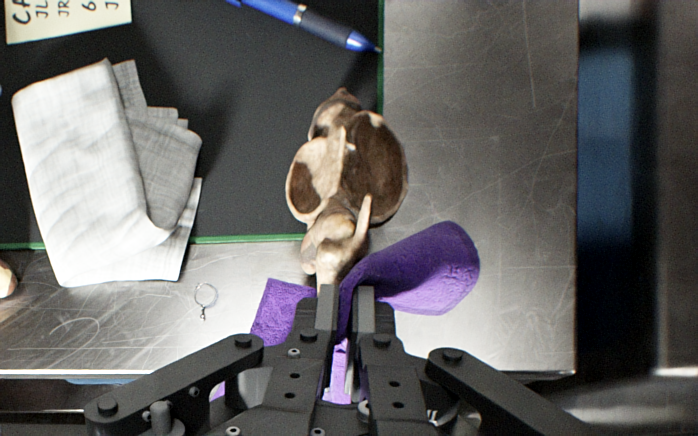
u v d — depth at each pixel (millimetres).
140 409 150
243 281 380
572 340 347
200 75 385
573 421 140
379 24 367
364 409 143
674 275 293
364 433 141
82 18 398
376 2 368
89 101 378
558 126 352
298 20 367
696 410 275
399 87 368
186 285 386
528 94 355
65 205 373
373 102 366
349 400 244
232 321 381
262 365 174
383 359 165
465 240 220
